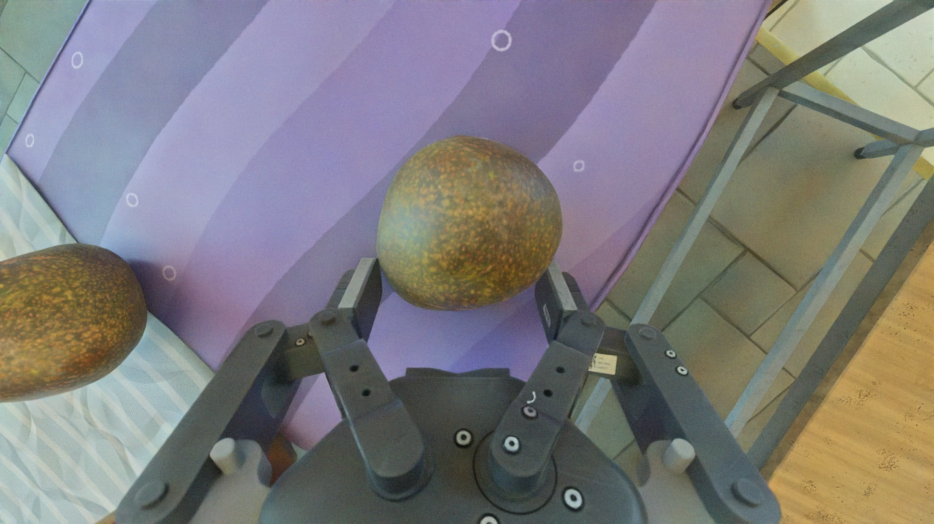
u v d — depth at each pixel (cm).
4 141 117.5
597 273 18.9
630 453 99.9
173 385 22.7
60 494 25.2
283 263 20.8
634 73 17.1
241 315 21.6
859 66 82.1
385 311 20.3
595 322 11.5
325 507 6.9
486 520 6.8
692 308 93.2
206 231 21.3
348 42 18.8
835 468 35.4
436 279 11.9
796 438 35.8
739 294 91.3
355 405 8.2
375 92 18.9
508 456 7.0
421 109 18.7
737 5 16.5
